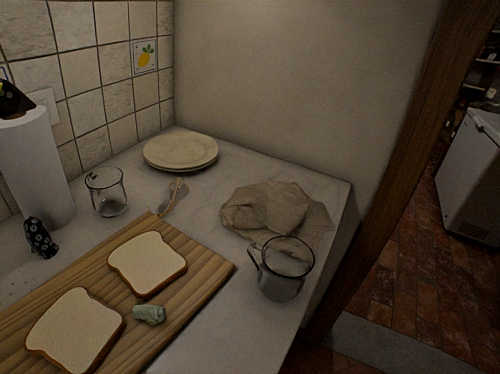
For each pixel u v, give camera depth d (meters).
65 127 0.551
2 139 0.348
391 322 1.252
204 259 0.447
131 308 0.356
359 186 0.700
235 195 0.606
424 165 0.570
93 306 0.336
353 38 0.534
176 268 0.411
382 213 0.684
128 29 0.602
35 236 0.395
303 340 1.176
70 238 0.467
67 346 0.284
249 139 0.805
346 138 0.658
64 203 0.481
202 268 0.431
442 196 2.108
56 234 0.470
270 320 0.378
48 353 0.274
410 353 1.107
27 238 0.397
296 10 0.562
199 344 0.339
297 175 0.714
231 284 0.428
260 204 0.543
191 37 0.728
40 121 0.387
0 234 0.448
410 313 1.291
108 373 0.276
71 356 0.275
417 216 2.017
